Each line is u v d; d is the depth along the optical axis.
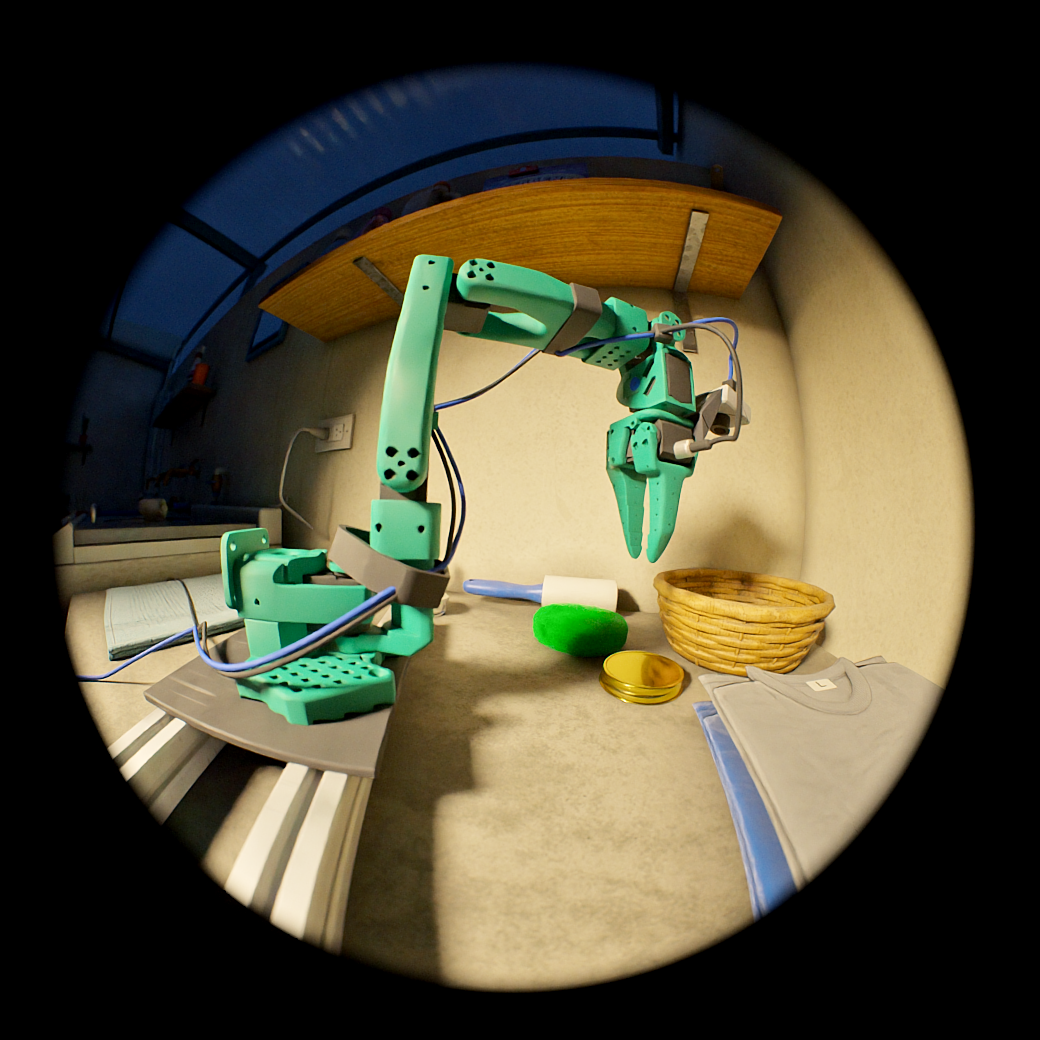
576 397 0.446
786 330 0.330
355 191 0.656
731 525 0.390
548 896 0.057
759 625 0.190
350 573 0.137
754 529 0.379
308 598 0.132
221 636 0.209
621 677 0.213
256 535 0.145
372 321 0.533
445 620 0.364
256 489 0.674
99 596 0.142
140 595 0.197
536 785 0.122
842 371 0.218
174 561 0.330
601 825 0.093
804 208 0.133
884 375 0.139
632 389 0.196
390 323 0.537
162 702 0.066
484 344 0.483
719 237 0.239
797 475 0.353
